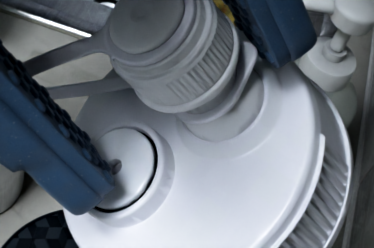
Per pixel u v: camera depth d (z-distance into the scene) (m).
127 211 0.153
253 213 0.146
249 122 0.151
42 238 0.329
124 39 0.128
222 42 0.132
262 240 0.144
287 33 0.137
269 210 0.145
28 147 0.125
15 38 0.556
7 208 0.460
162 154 0.156
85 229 0.164
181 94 0.133
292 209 0.144
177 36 0.125
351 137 0.567
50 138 0.127
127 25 0.129
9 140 0.122
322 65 0.422
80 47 0.135
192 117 0.147
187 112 0.148
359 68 0.619
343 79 0.424
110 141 0.162
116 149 0.160
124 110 0.173
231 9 0.150
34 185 0.479
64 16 0.576
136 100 0.172
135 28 0.128
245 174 0.151
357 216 0.504
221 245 0.146
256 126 0.151
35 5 0.577
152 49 0.126
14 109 0.120
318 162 0.149
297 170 0.146
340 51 0.421
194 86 0.132
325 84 0.426
